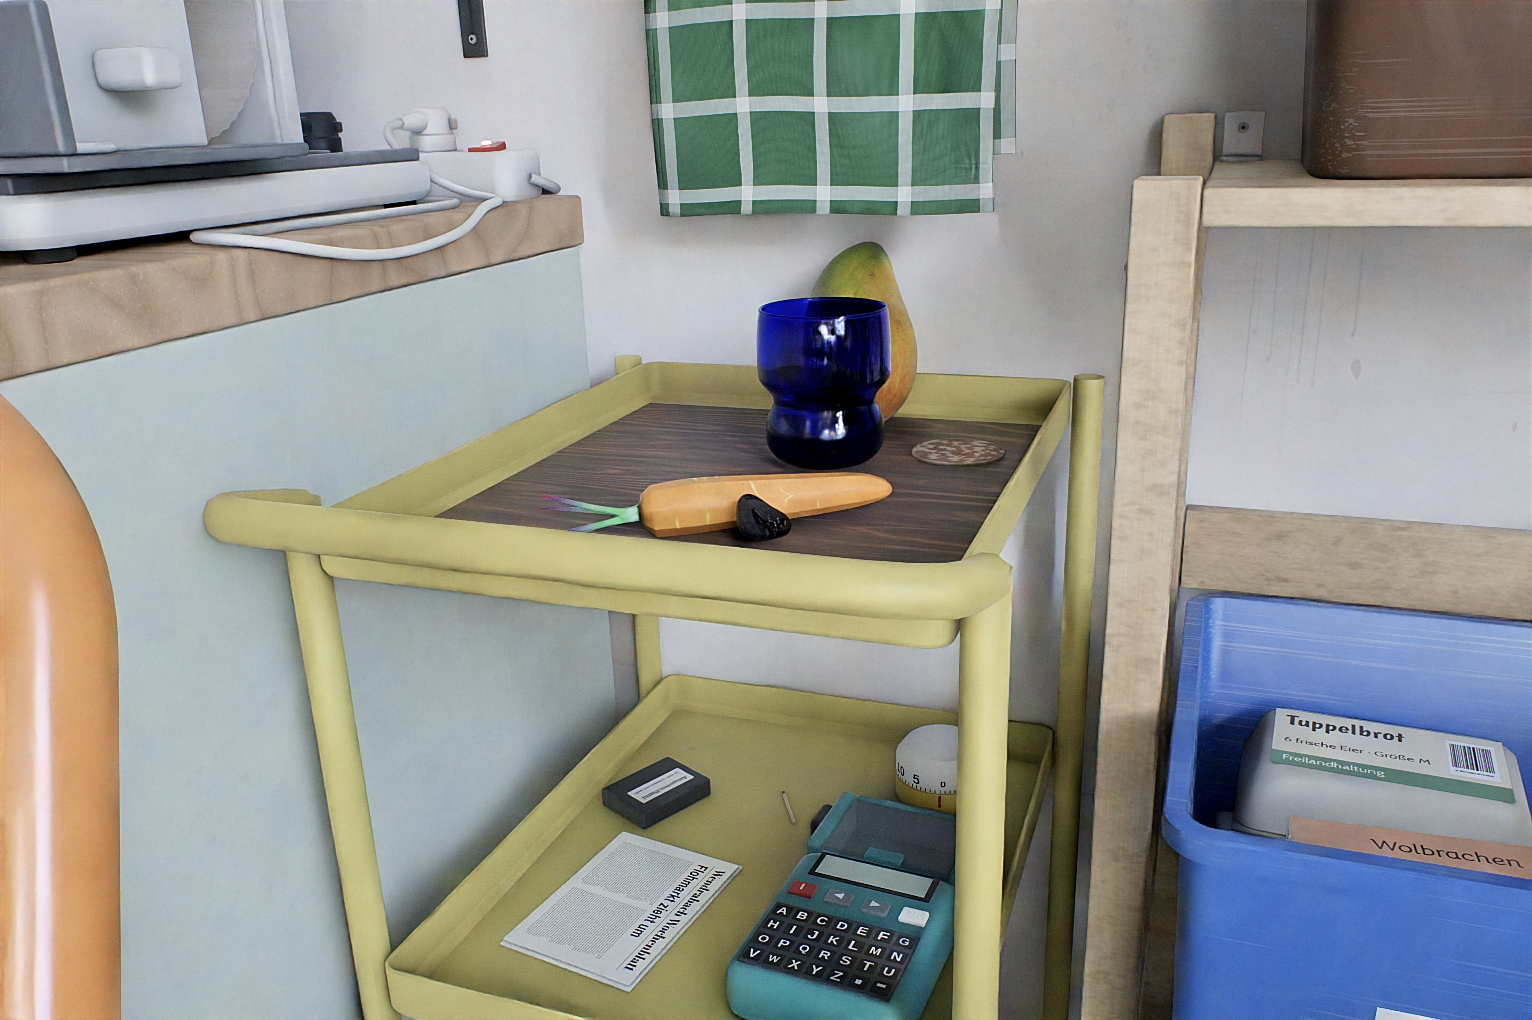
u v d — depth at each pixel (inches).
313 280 27.79
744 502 25.48
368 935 28.15
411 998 28.10
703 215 34.94
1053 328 35.22
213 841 26.32
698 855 33.84
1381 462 33.27
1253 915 21.71
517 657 37.52
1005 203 34.60
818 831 32.20
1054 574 37.51
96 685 8.76
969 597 18.12
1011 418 35.14
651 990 28.89
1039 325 35.33
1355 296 32.22
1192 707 25.73
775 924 28.49
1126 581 25.63
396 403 30.97
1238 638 31.36
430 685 33.35
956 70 31.28
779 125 33.11
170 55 24.55
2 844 8.25
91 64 24.60
